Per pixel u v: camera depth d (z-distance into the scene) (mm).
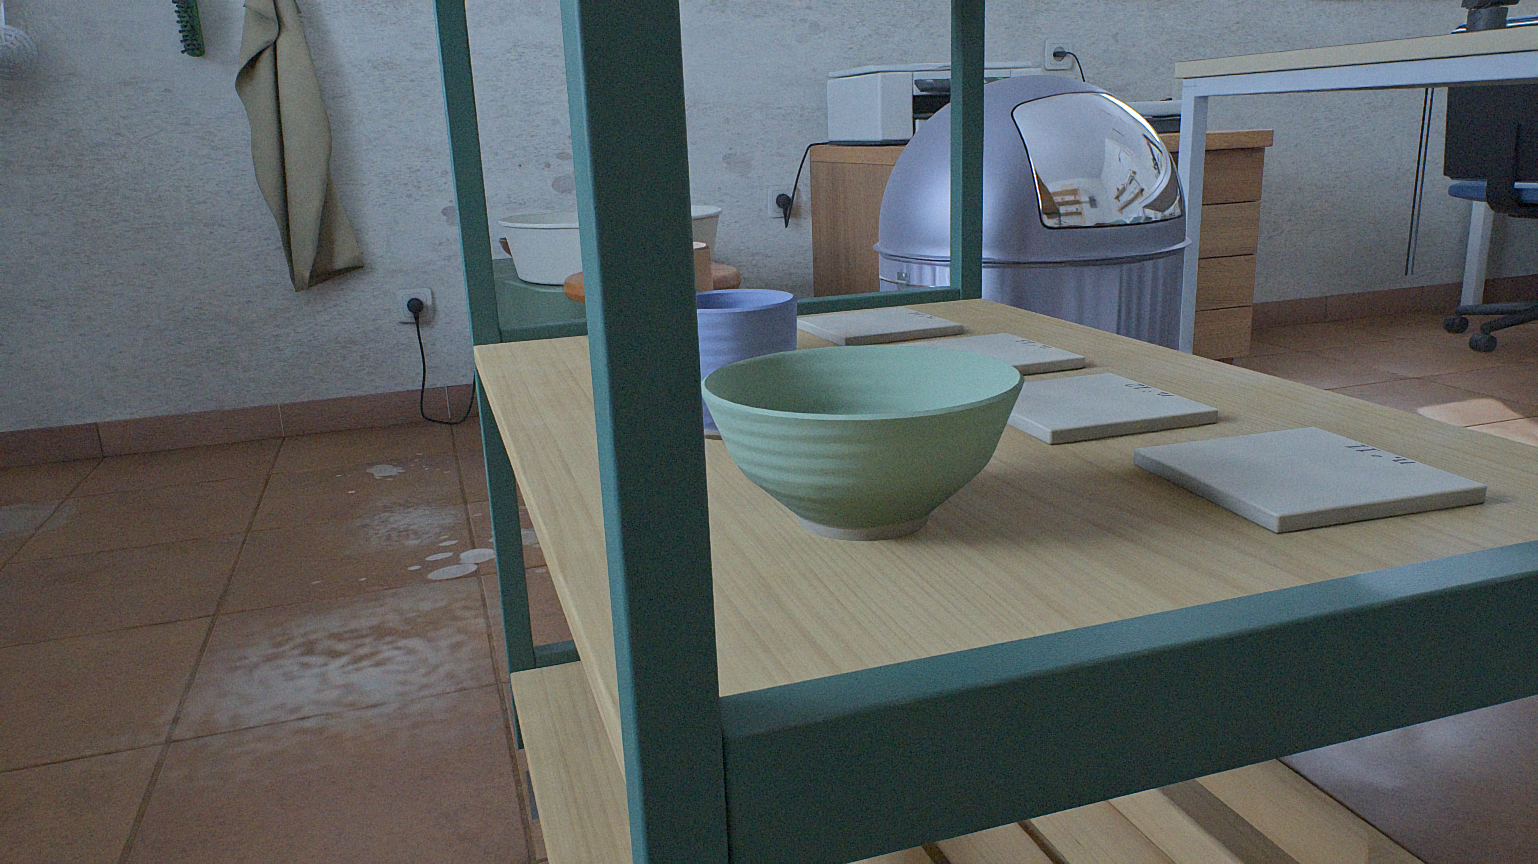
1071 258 1146
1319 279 3649
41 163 2489
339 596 1792
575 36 258
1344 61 1519
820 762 325
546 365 891
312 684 1499
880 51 3013
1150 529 488
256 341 2714
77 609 1778
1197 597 418
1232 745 374
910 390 555
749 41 2900
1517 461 558
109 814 1224
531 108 2776
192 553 2004
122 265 2586
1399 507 490
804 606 425
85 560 1992
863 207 2699
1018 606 417
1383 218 3669
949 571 452
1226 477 524
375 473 2431
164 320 2641
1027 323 984
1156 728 362
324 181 2594
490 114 2751
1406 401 2675
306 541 2041
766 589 442
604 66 259
